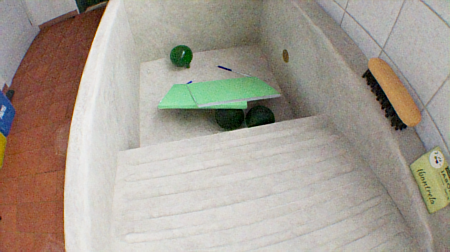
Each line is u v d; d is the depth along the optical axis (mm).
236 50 876
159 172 400
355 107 401
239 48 883
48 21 2135
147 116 706
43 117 1395
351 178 368
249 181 384
